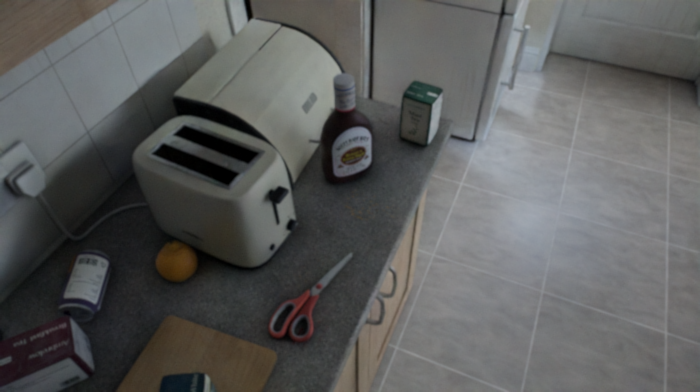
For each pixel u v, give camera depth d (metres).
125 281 0.907
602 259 2.016
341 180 1.044
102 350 0.818
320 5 2.539
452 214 2.186
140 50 1.023
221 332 0.821
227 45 1.109
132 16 0.978
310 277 0.908
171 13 1.074
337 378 0.801
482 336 1.799
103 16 0.915
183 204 0.840
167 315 0.860
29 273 0.920
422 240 2.092
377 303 1.190
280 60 1.089
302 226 0.988
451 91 2.309
